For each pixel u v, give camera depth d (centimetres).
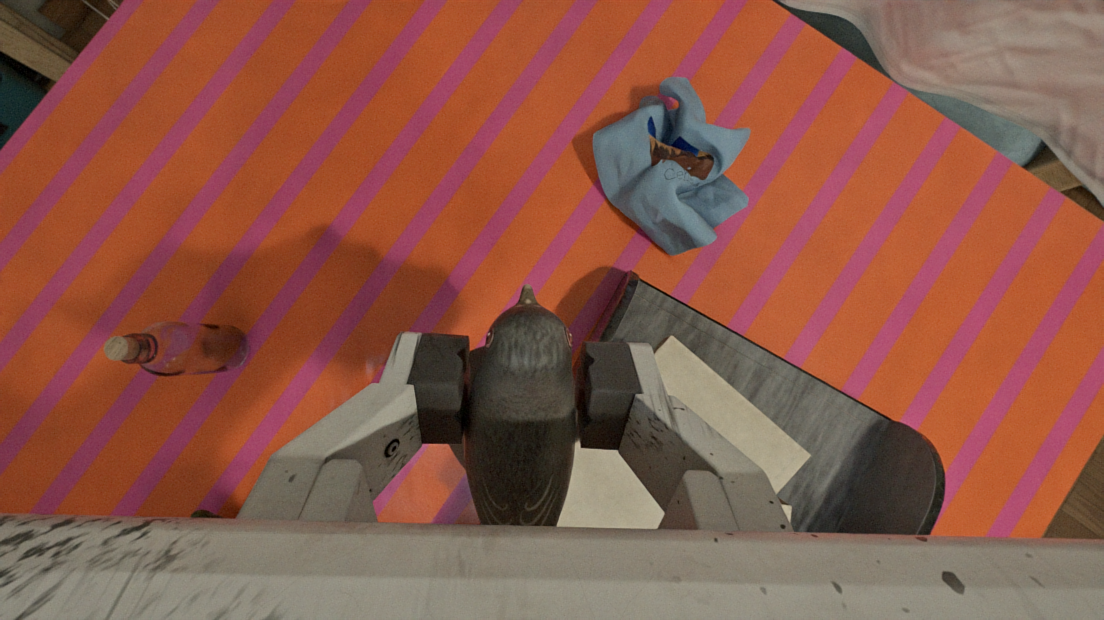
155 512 36.2
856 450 36.1
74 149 38.1
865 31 39.0
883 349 37.5
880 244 38.1
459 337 9.1
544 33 39.1
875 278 37.9
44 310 37.2
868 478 35.5
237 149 38.2
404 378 8.0
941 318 37.7
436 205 38.0
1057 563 5.3
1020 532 36.6
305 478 6.2
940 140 38.8
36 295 37.3
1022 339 37.7
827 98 38.9
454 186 38.2
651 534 5.2
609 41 39.1
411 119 38.5
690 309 36.8
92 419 36.6
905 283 37.9
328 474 6.3
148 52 38.7
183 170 38.1
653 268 37.8
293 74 38.7
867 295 37.8
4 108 84.6
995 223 38.3
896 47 37.3
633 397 8.3
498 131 38.5
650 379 8.5
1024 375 37.5
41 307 37.2
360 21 39.1
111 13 119.6
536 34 39.1
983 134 63.6
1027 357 37.6
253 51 38.8
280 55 38.8
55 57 80.2
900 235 38.2
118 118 38.3
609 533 5.2
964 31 32.9
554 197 38.2
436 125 38.5
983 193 38.5
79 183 37.9
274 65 38.8
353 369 37.1
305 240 37.8
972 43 33.4
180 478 36.4
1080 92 34.1
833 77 39.1
